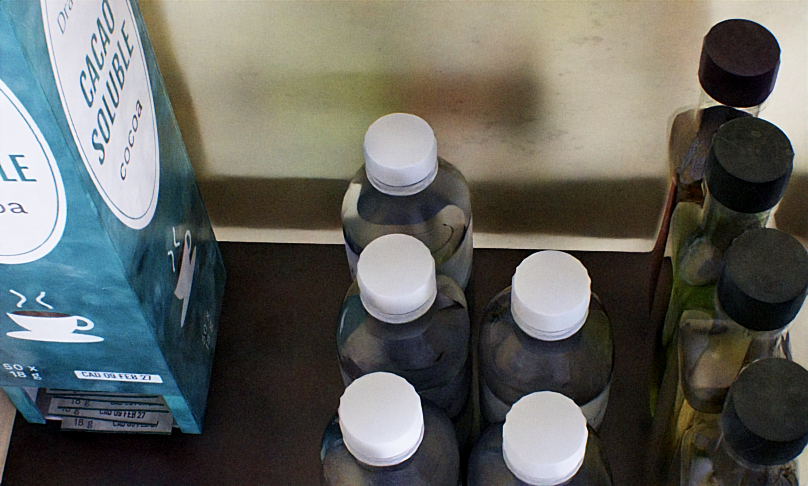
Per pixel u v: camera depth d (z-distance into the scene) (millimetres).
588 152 683
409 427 460
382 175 532
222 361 656
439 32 608
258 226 771
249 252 692
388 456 467
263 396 643
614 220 739
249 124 682
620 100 643
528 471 456
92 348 558
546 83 636
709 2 575
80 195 450
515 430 456
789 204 711
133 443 632
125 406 626
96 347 556
